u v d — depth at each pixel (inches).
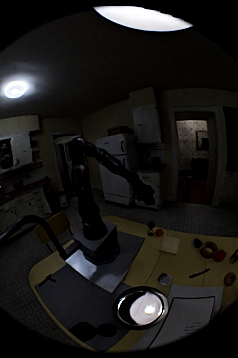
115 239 22.40
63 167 202.96
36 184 74.36
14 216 55.51
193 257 15.29
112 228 21.44
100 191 141.21
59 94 54.01
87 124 124.04
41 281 12.48
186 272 12.63
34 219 10.58
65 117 106.46
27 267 33.86
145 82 53.34
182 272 13.04
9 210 52.33
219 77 20.03
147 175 74.70
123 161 76.20
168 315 5.00
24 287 20.24
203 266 11.90
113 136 76.38
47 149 98.34
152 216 77.16
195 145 131.28
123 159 76.38
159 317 3.66
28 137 69.93
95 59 28.06
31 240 57.15
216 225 46.73
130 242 24.33
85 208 17.52
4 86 17.57
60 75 33.90
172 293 9.12
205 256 13.55
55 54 17.20
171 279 12.08
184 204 82.16
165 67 32.61
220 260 9.79
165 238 22.67
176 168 81.08
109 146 81.48
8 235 6.30
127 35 12.85
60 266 17.92
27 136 68.91
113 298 10.98
